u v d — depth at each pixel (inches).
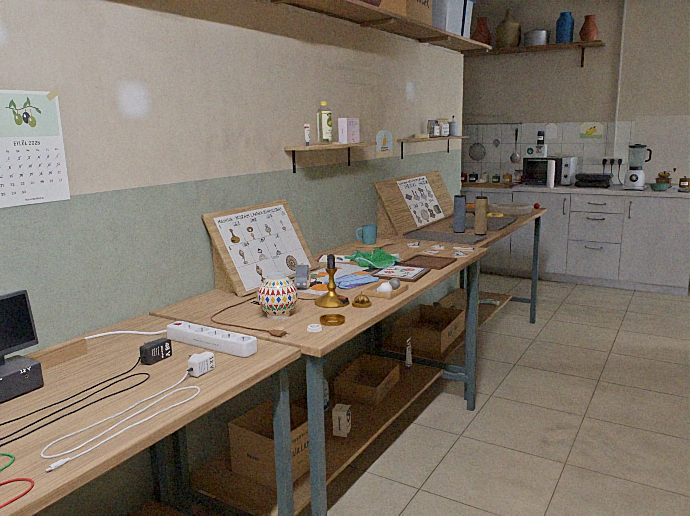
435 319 145.28
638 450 102.64
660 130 203.94
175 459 81.37
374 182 126.40
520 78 224.95
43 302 64.22
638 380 130.31
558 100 219.38
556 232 206.94
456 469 98.07
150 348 58.81
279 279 71.86
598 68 210.23
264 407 89.65
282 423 63.65
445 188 155.43
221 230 84.52
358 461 100.99
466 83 236.25
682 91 198.29
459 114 168.03
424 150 149.12
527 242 213.03
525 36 213.59
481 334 160.74
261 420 89.40
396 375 113.08
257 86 91.36
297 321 71.71
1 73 58.09
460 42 147.32
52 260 64.66
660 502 88.55
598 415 115.14
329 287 77.92
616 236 196.89
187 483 82.34
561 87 217.94
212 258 86.39
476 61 232.42
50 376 56.99
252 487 81.35
